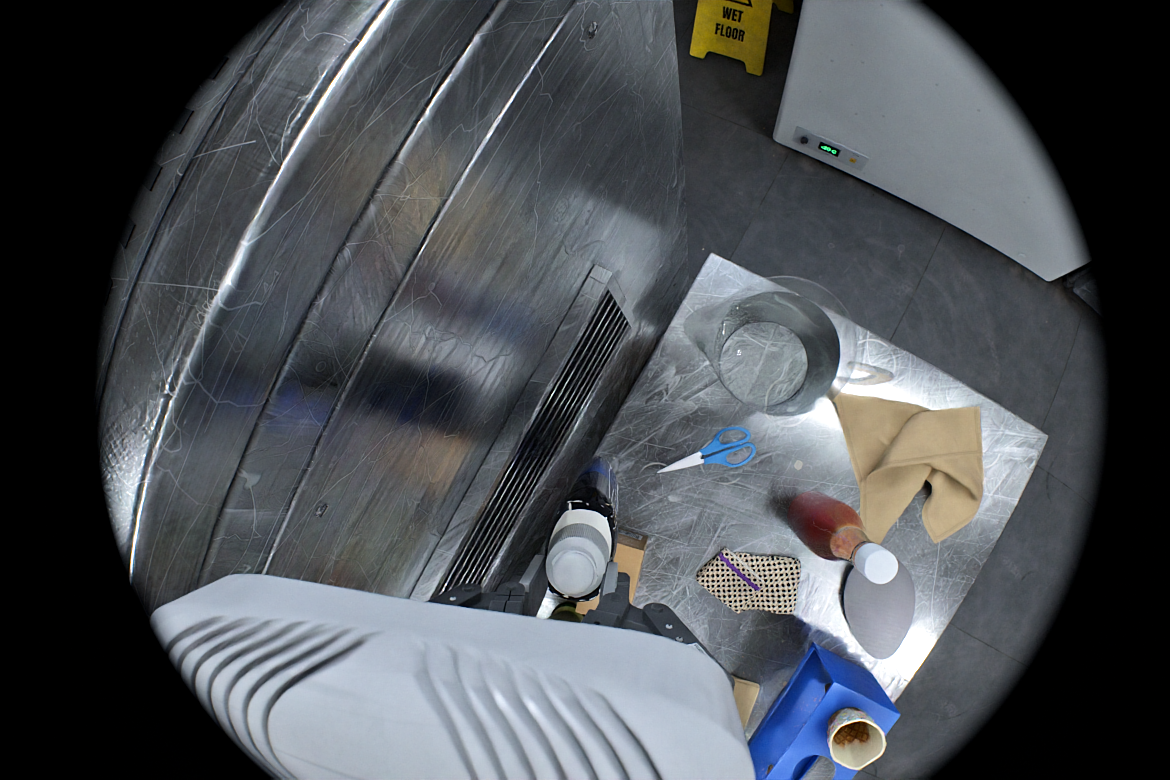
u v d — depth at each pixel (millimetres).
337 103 122
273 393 162
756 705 580
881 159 1252
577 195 286
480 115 180
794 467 597
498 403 346
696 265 1537
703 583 599
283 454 179
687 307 644
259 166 119
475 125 181
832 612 571
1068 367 1247
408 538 325
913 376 573
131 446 125
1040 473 1249
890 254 1405
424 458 287
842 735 471
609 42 224
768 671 582
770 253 1488
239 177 121
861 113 1132
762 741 570
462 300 236
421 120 157
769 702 577
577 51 206
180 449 130
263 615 54
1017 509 1258
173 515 136
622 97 268
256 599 58
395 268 185
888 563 352
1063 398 1246
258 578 64
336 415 194
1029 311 1291
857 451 581
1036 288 1289
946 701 1248
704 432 626
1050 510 1229
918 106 993
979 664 1236
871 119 1131
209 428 137
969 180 1107
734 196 1528
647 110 313
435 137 166
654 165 382
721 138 1553
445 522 374
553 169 246
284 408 168
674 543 622
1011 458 536
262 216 121
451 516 379
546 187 250
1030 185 962
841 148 1306
